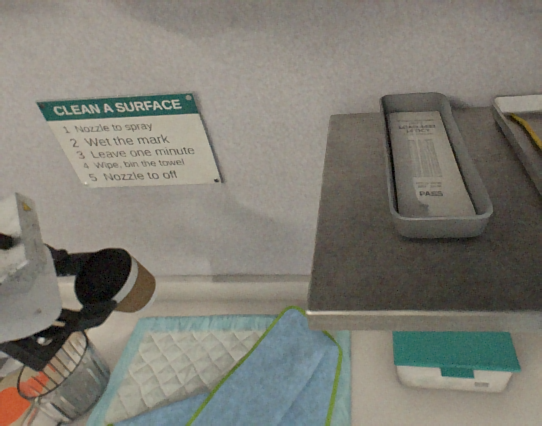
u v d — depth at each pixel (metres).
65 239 0.583
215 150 0.478
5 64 0.433
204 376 0.514
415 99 0.405
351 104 0.432
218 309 0.599
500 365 0.431
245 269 0.594
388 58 0.402
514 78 0.404
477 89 0.414
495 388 0.455
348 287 0.243
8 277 0.303
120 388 0.511
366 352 0.523
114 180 0.508
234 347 0.544
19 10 0.399
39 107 0.455
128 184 0.511
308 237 0.548
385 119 0.401
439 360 0.442
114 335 0.578
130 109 0.449
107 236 0.573
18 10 0.399
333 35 0.392
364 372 0.501
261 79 0.423
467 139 0.370
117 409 0.490
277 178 0.495
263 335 0.553
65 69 0.432
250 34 0.397
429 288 0.237
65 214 0.554
